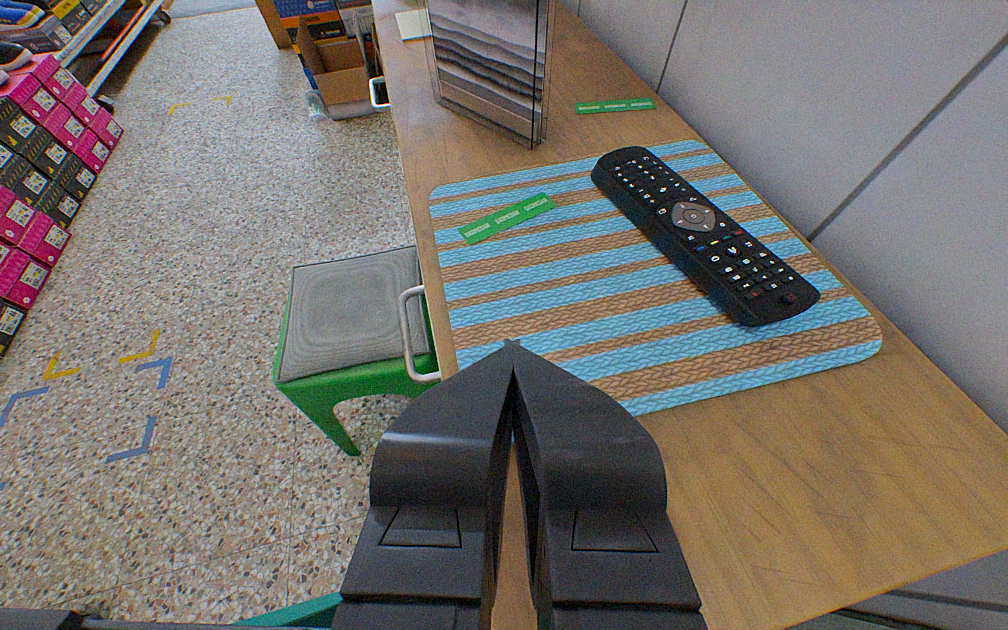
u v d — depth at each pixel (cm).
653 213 25.4
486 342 22.8
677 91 37.6
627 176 27.6
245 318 119.6
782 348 21.6
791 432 19.4
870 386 20.5
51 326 121.9
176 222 148.0
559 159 33.5
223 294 125.8
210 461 94.9
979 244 19.0
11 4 172.6
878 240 23.4
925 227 21.0
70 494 92.1
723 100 32.3
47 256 135.8
